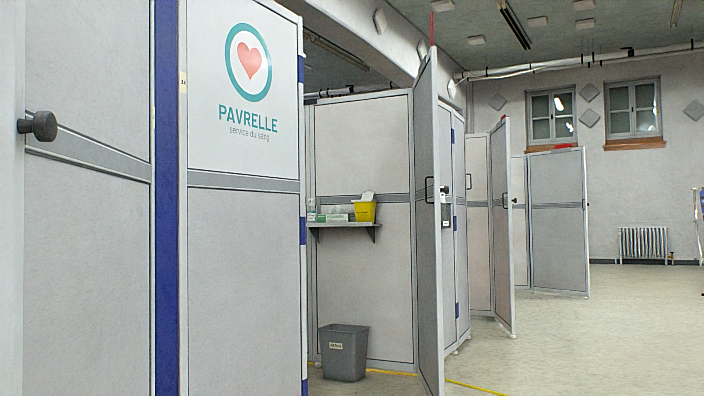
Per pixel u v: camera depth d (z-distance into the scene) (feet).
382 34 26.651
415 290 11.102
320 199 12.129
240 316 5.964
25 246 2.522
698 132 34.530
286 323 6.745
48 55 2.791
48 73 2.789
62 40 2.969
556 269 22.152
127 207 4.143
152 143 4.857
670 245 35.006
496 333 15.233
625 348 13.270
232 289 5.861
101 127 3.580
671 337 14.371
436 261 8.432
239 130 6.059
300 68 7.194
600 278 28.117
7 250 2.367
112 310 3.760
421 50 30.985
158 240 4.935
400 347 11.226
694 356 12.416
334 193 12.002
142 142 4.597
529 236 23.227
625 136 37.095
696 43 31.035
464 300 14.154
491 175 17.077
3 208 2.373
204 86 5.581
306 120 12.347
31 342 2.570
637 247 35.816
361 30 24.535
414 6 27.946
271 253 6.516
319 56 36.200
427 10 28.513
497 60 37.821
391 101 11.481
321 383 10.843
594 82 37.252
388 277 11.388
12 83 2.401
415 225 10.907
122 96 4.049
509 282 14.726
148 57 4.833
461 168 14.347
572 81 37.864
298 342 6.970
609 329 15.511
